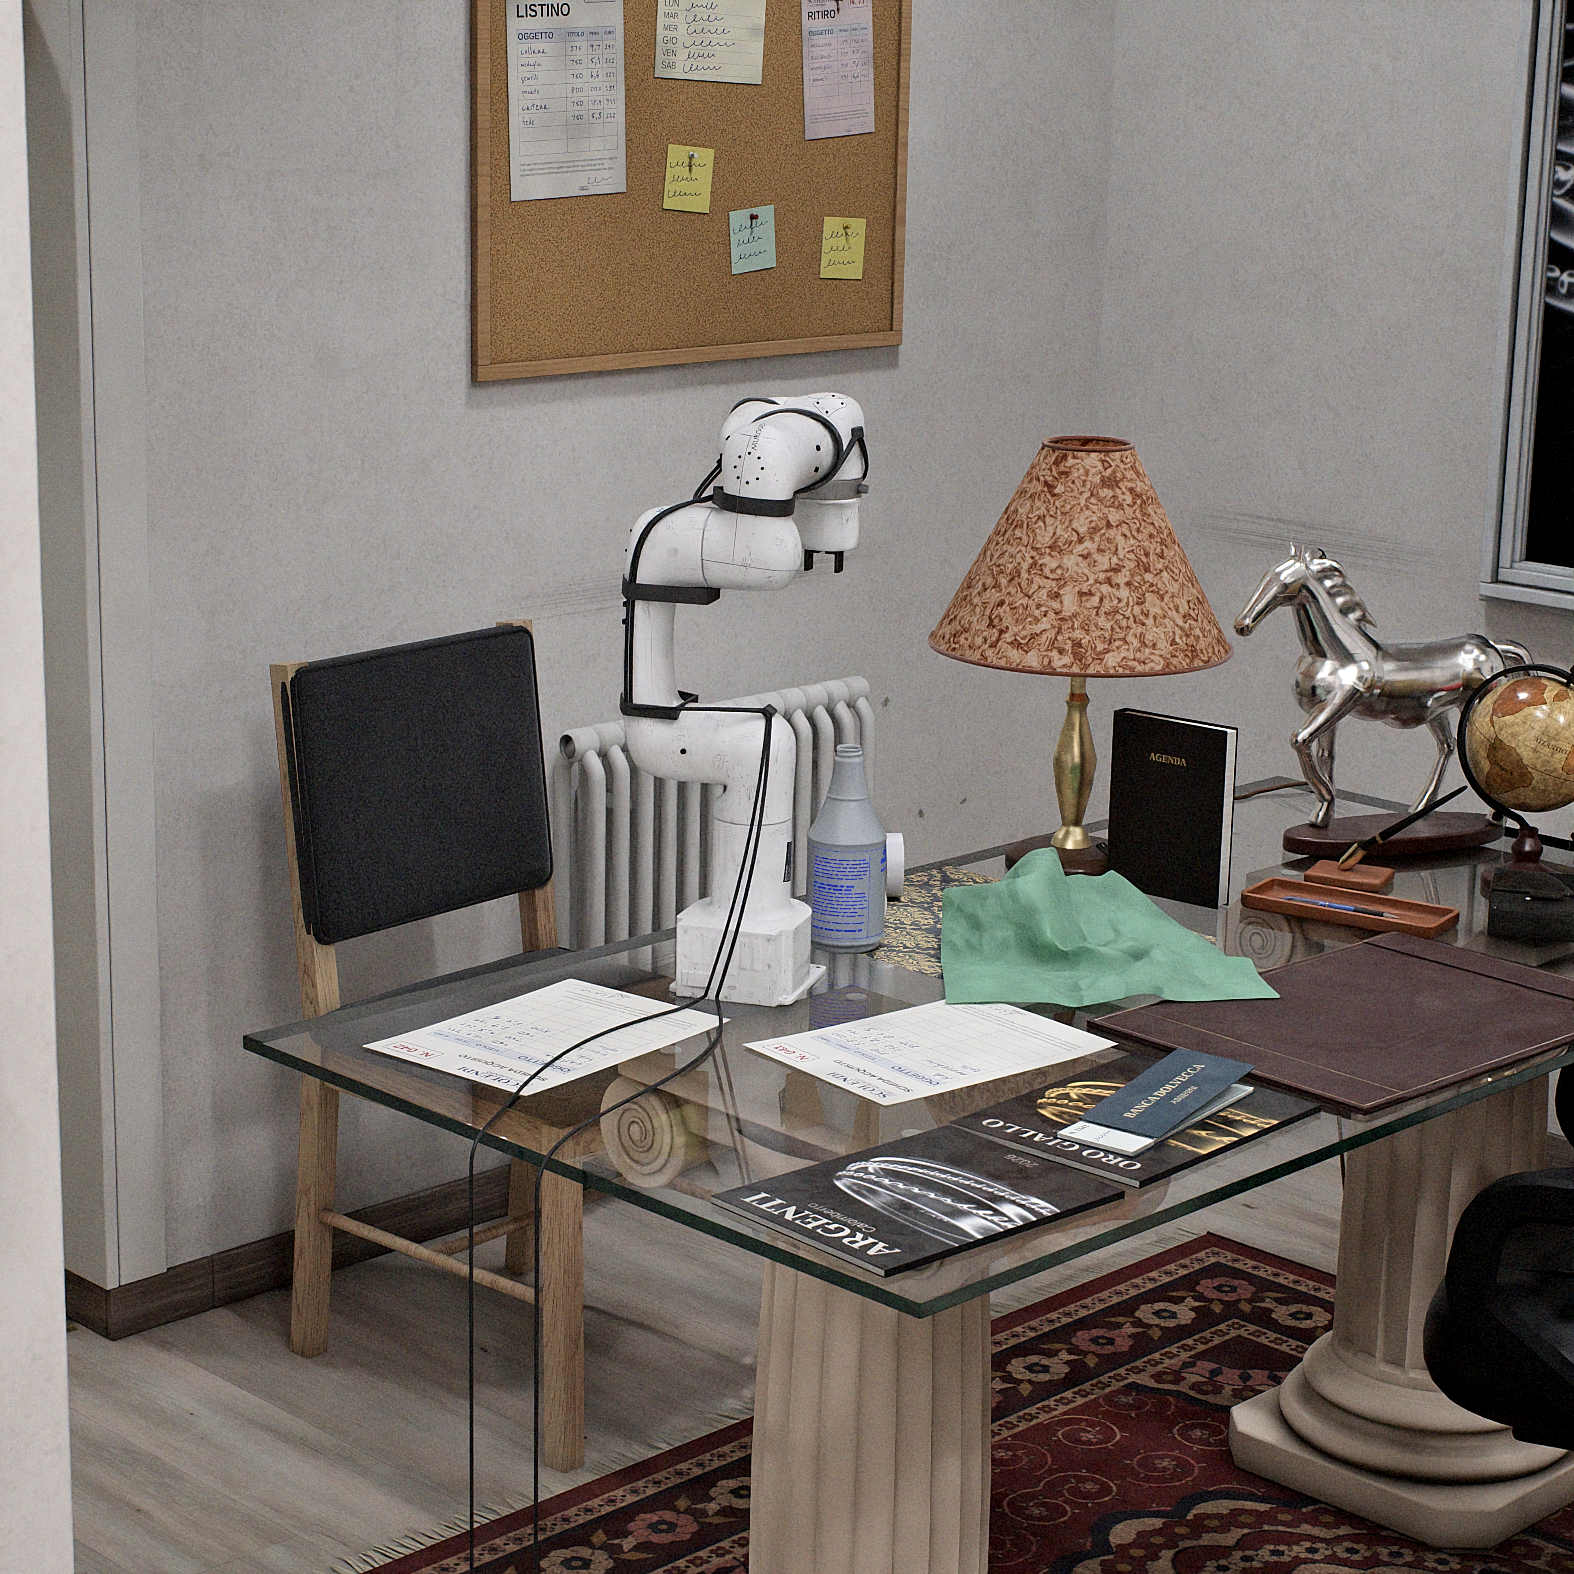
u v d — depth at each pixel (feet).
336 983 13.538
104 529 13.272
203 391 13.554
